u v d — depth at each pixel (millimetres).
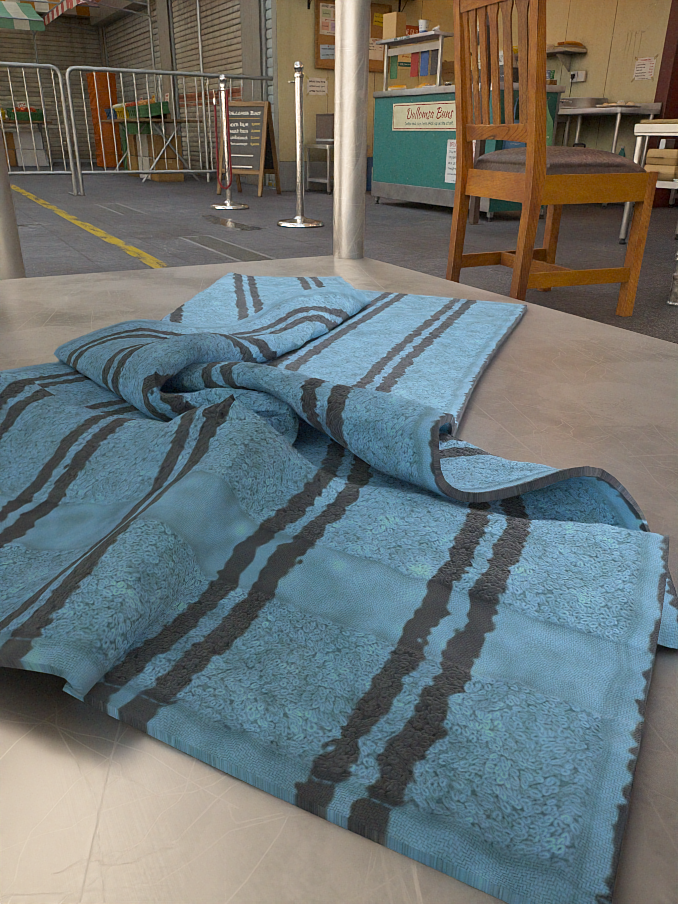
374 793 153
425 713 175
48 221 4713
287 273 747
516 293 2224
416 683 184
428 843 142
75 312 572
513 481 255
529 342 507
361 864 142
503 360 465
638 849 146
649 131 3757
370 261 826
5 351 469
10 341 491
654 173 2220
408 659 192
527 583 214
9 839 146
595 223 5060
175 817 151
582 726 171
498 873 137
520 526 239
